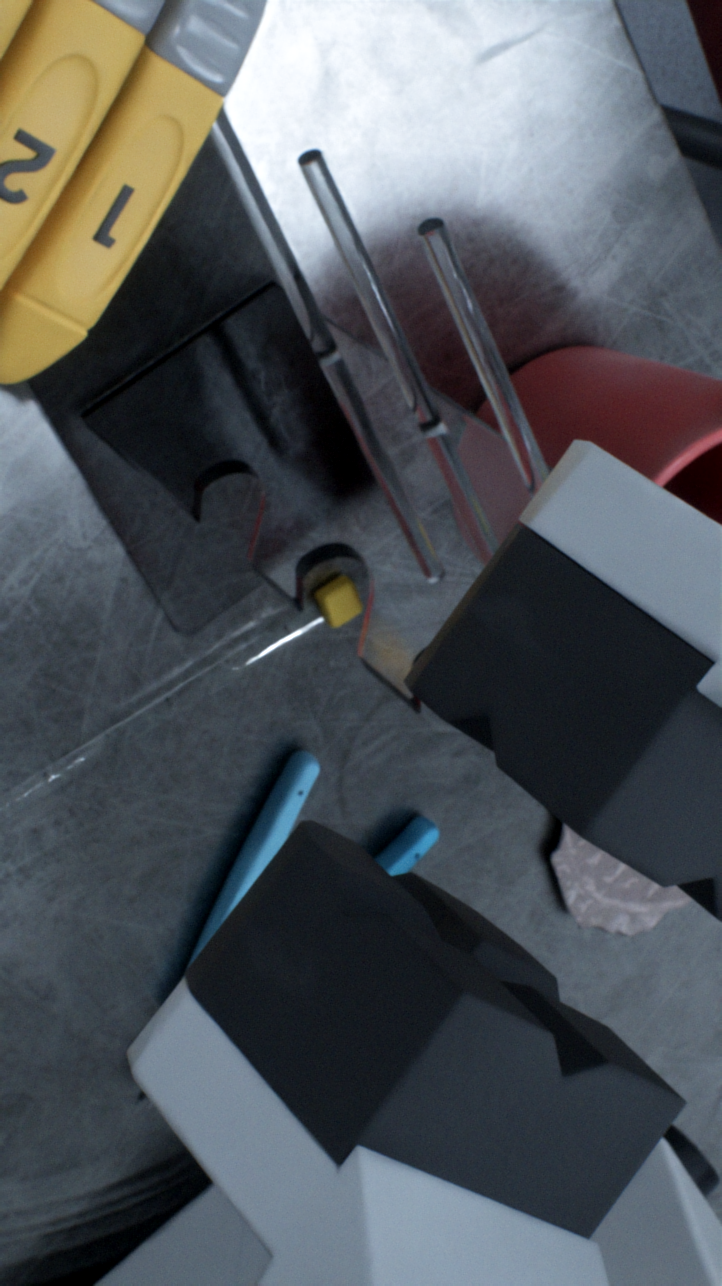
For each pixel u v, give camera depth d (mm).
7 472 656
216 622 715
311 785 749
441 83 671
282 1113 108
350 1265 102
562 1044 113
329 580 730
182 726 726
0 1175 770
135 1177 801
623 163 716
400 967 107
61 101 431
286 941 113
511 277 714
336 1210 104
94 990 755
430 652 115
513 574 113
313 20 642
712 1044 930
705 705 104
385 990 107
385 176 675
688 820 107
